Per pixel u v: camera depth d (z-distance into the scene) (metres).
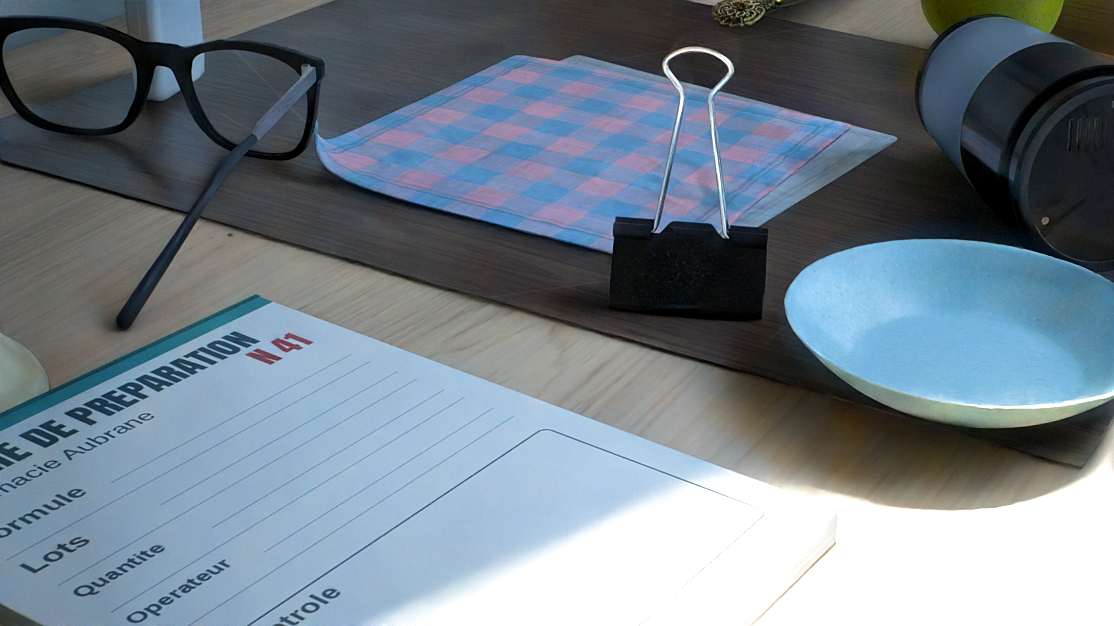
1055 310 0.572
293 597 0.403
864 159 0.708
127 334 0.535
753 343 0.556
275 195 0.635
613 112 0.733
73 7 0.796
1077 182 0.600
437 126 0.704
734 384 0.534
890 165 0.707
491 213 0.629
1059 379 0.540
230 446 0.460
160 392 0.483
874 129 0.744
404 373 0.503
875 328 0.563
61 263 0.576
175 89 0.715
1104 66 0.598
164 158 0.659
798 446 0.503
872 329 0.562
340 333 0.522
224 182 0.643
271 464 0.454
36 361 0.503
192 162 0.658
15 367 0.489
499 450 0.468
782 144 0.713
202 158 0.662
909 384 0.529
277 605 0.400
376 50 0.791
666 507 0.449
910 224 0.653
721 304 0.568
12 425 0.462
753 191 0.665
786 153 0.704
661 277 0.569
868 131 0.738
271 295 0.566
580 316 0.564
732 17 0.861
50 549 0.413
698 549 0.433
